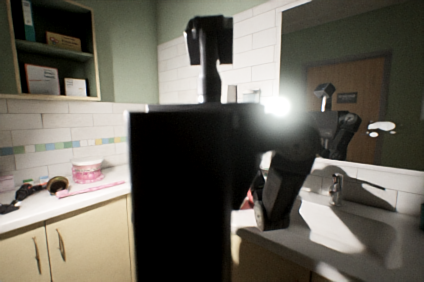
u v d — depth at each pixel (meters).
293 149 0.417
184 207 0.322
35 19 1.208
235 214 0.855
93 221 1.070
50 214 0.905
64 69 1.338
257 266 0.746
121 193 1.157
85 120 1.460
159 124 0.319
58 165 1.356
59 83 1.323
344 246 0.839
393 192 0.869
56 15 1.283
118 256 1.195
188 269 0.334
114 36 1.578
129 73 1.695
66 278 0.993
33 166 1.256
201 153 0.299
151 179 0.339
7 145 1.160
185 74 1.662
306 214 0.977
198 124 0.294
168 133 0.315
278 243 0.663
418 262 0.575
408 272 0.539
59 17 1.296
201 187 0.306
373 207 0.914
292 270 0.656
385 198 0.888
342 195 0.998
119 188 1.161
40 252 0.904
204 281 0.326
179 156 0.313
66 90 1.238
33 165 1.256
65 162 1.387
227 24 0.470
